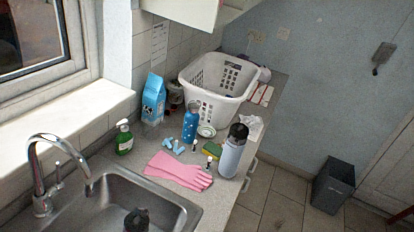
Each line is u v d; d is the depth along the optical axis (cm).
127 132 111.3
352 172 222.3
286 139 243.5
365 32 182.7
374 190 235.0
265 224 206.6
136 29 109.5
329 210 224.0
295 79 214.8
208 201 103.9
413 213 211.7
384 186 230.4
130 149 116.6
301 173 253.1
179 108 150.4
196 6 96.4
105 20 110.0
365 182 233.6
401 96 192.0
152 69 133.3
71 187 98.8
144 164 113.0
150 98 125.4
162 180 107.9
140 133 128.0
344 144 223.8
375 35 181.4
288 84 218.9
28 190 90.4
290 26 198.5
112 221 109.3
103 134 115.9
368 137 213.6
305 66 207.1
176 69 160.0
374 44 183.8
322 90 210.4
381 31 179.3
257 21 206.2
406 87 188.4
